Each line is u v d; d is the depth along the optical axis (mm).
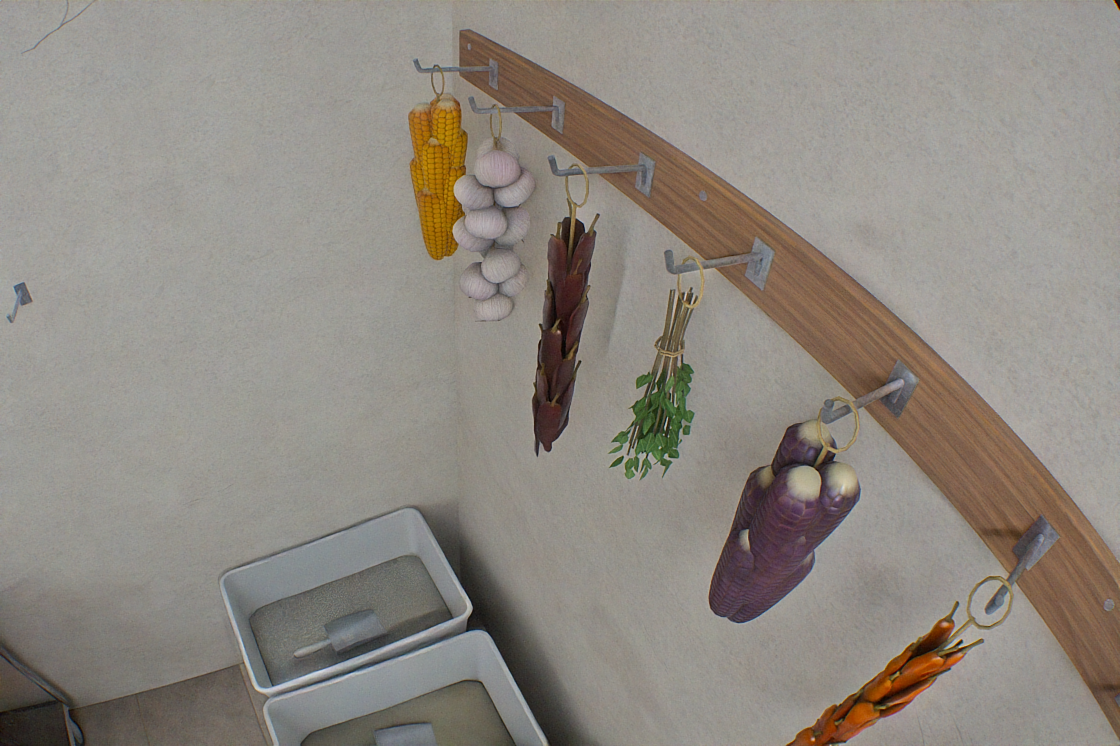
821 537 436
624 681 1152
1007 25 258
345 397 1419
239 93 903
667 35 569
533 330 1076
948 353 401
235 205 1025
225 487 1425
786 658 679
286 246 1122
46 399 1060
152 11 748
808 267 493
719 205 570
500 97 880
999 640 381
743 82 507
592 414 976
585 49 697
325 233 1142
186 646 1766
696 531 802
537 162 891
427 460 1683
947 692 441
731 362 654
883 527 504
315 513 1624
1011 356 345
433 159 886
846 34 387
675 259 689
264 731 1790
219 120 916
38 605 1373
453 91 1061
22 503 1168
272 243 1105
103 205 905
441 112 843
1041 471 325
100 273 974
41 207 847
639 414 607
